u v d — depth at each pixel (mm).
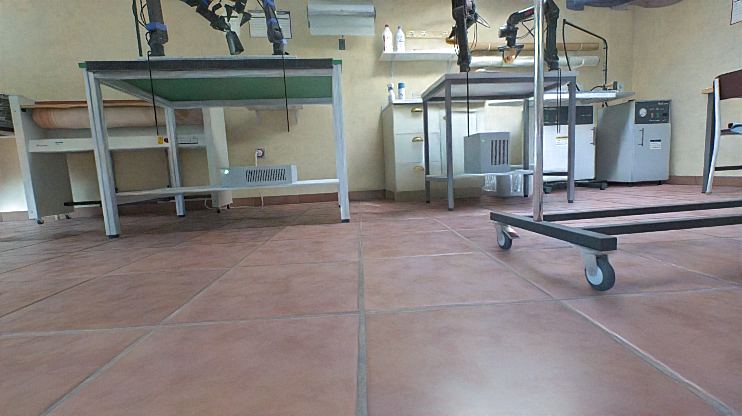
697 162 3121
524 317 656
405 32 3306
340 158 1917
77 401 470
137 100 2727
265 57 1813
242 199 3241
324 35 3199
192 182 3167
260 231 1804
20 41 2850
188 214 2838
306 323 676
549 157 3152
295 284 917
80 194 3040
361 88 3301
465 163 2675
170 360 564
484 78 2166
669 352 516
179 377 514
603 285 744
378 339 599
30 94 2902
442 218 1938
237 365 539
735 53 2784
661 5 1100
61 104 2534
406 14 3289
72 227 2367
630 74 3705
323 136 3297
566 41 3557
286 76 2042
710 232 1273
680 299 701
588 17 3564
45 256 1444
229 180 2076
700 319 613
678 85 3241
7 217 2967
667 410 399
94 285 998
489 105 3189
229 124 3160
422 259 1101
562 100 3117
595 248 749
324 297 811
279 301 800
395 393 453
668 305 676
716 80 2293
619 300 711
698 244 1114
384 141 3313
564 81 2238
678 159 3286
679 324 599
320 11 2964
